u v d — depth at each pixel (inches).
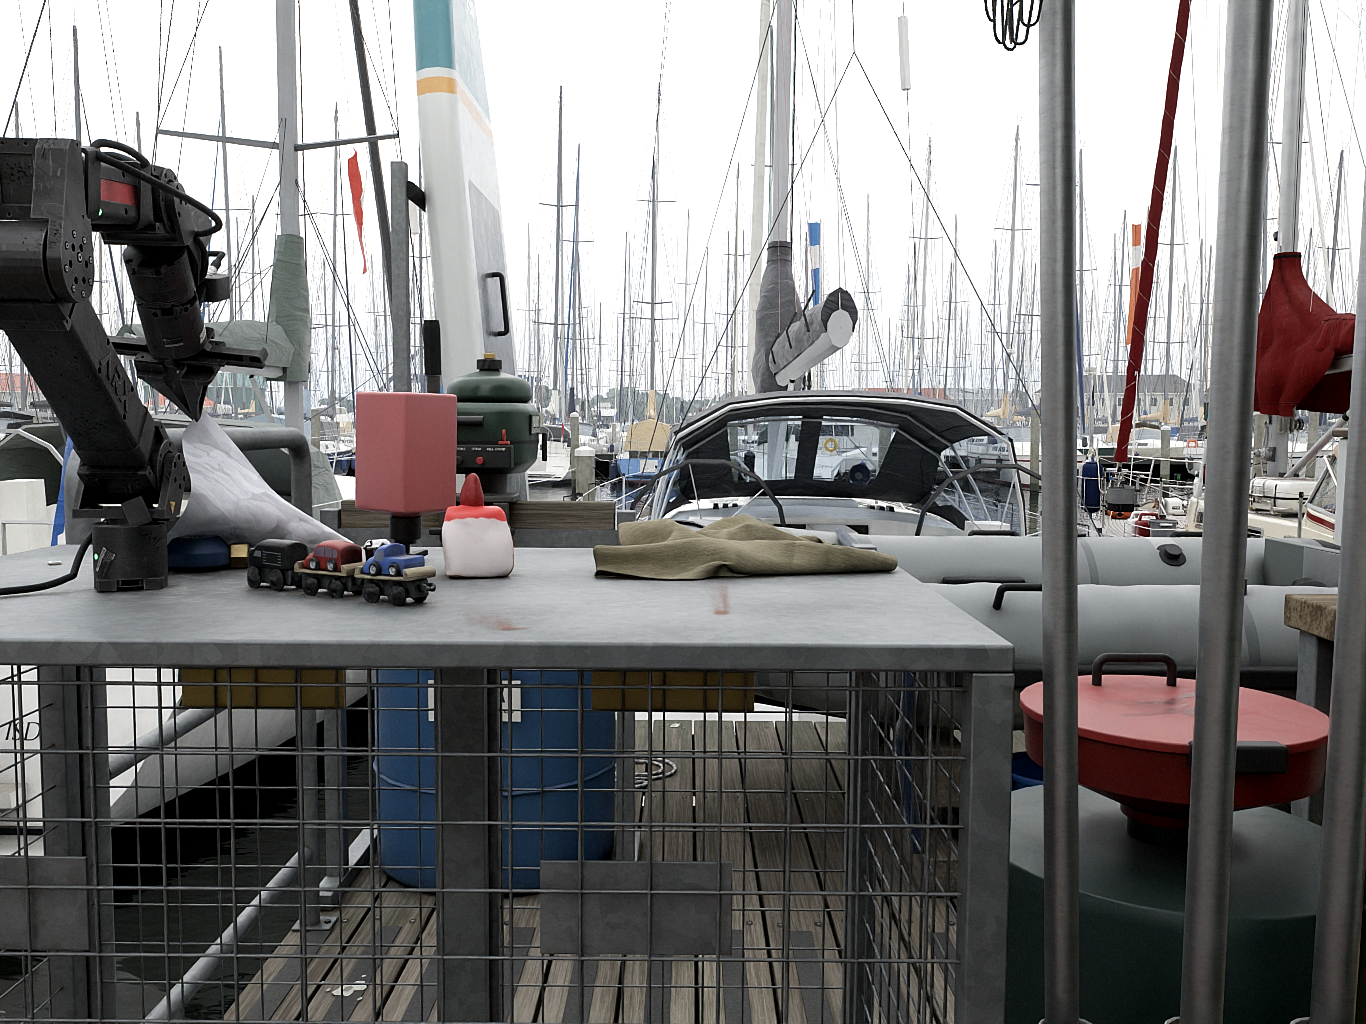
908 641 31.48
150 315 43.56
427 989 82.94
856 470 365.68
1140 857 42.51
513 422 96.63
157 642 31.17
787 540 45.87
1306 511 343.05
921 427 296.30
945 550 137.02
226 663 31.20
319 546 38.71
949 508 316.60
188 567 44.43
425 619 34.52
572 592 40.20
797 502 326.48
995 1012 31.84
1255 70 30.29
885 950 89.51
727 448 315.72
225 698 55.00
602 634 32.25
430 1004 80.81
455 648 31.13
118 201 37.26
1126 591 100.91
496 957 32.36
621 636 31.96
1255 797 39.23
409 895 99.61
